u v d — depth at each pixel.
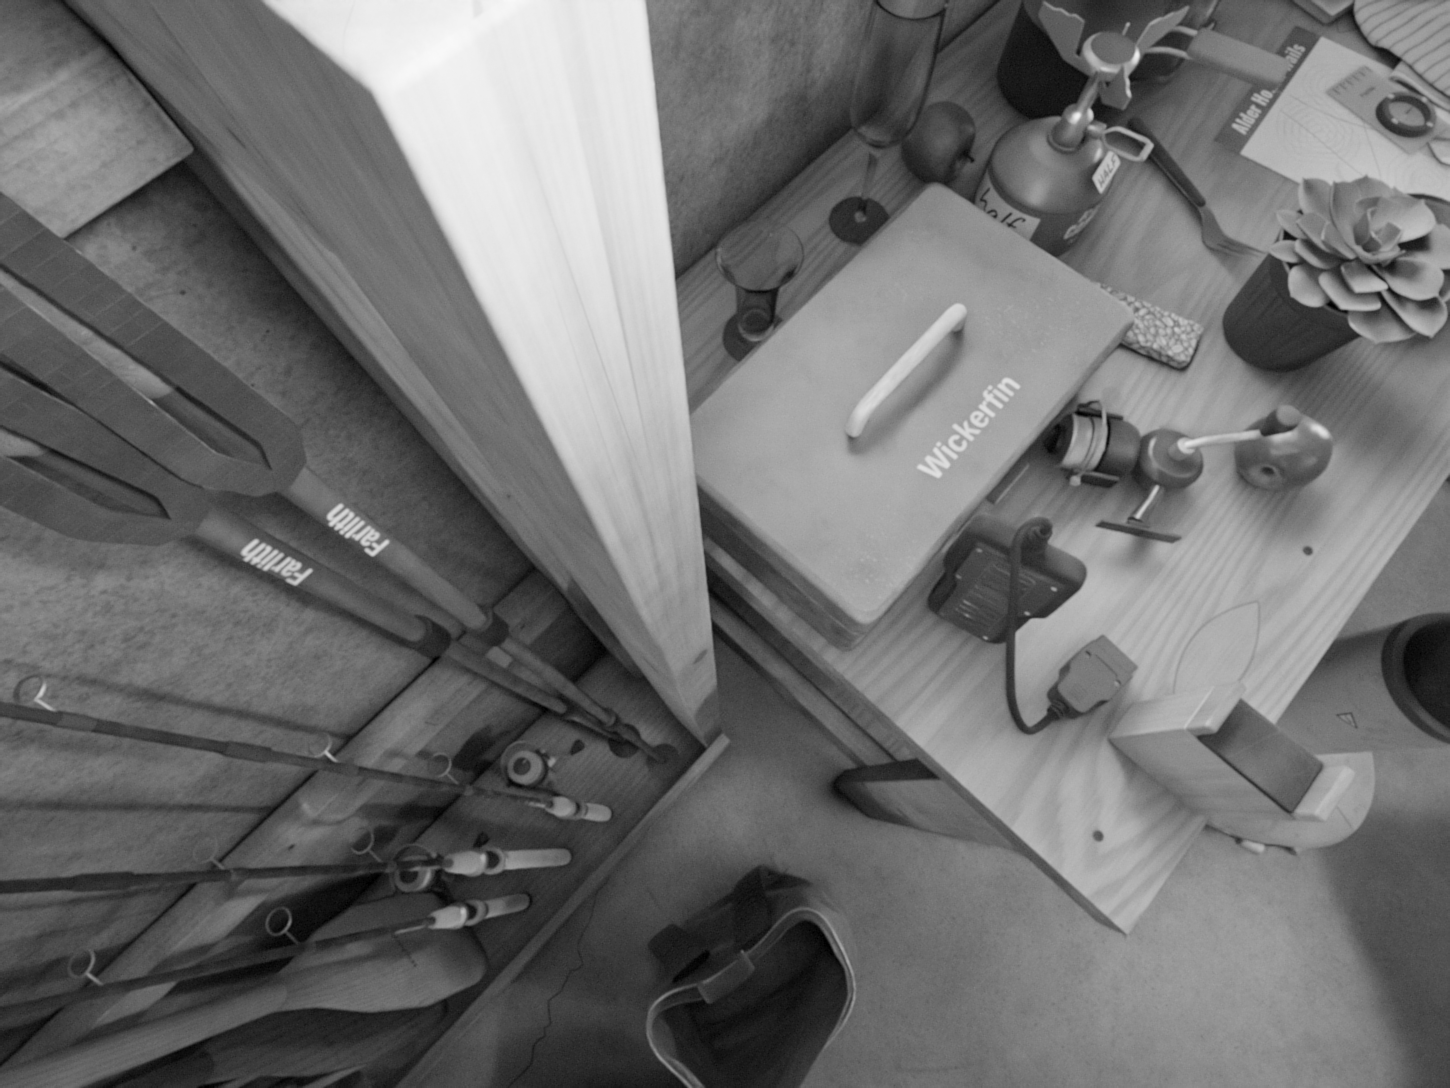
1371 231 0.547
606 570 0.266
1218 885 1.315
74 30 0.205
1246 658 0.571
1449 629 0.802
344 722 0.809
